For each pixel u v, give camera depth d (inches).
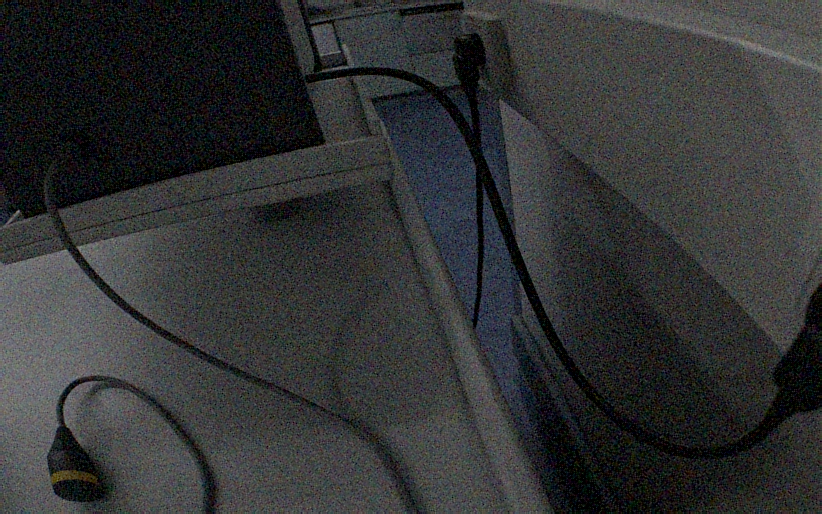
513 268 38.16
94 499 8.10
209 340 12.91
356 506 8.14
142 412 10.70
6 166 9.15
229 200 10.61
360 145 10.26
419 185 93.60
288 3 12.83
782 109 5.09
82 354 12.83
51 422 10.36
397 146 111.60
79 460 8.39
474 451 9.05
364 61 128.00
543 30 11.50
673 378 15.87
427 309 13.00
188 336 13.15
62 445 8.62
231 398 10.99
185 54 8.55
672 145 8.17
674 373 15.74
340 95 16.24
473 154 12.46
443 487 8.37
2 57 7.32
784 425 9.49
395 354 11.74
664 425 17.17
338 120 13.80
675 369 15.61
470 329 10.80
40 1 6.74
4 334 14.09
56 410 10.05
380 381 11.05
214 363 9.75
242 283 15.05
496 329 59.28
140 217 10.48
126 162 9.92
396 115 131.05
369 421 10.06
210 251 16.97
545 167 23.61
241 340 12.79
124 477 8.83
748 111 5.79
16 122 8.50
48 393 11.38
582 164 19.05
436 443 9.35
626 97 9.09
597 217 19.34
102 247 18.58
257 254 16.37
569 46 10.53
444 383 10.77
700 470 14.24
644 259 16.26
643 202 10.04
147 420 10.46
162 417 10.54
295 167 10.35
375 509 8.05
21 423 10.28
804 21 5.90
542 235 27.94
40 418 10.48
